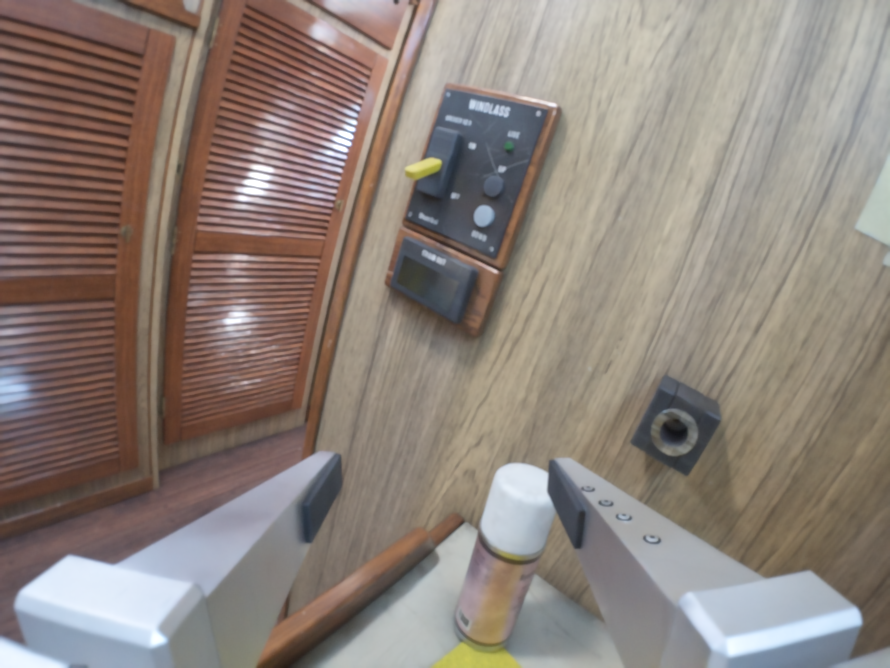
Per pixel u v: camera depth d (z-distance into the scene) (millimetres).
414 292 411
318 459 114
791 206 253
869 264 227
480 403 412
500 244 367
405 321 456
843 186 232
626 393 333
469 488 429
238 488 1315
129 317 893
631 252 321
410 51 414
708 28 266
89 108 643
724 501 293
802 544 260
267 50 958
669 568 62
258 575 65
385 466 495
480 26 374
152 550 56
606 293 336
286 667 228
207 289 1131
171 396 1156
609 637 337
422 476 463
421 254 403
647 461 326
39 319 708
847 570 241
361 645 265
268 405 1538
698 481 304
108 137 698
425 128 421
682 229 298
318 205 1359
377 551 523
